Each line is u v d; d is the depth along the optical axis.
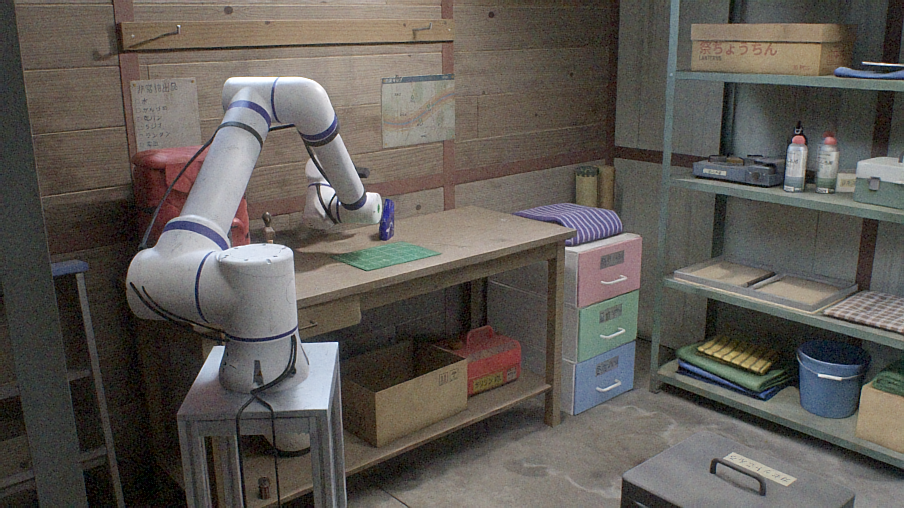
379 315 3.253
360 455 2.677
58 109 2.318
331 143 2.270
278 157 2.816
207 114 2.618
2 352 2.346
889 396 2.779
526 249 2.867
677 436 3.138
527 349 3.453
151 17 2.438
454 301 3.504
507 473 2.896
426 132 3.216
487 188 3.506
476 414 2.953
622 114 3.939
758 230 3.506
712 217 3.667
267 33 2.671
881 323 2.760
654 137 3.824
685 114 3.674
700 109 3.612
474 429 3.217
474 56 3.310
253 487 2.493
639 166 3.920
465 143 3.371
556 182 3.791
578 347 3.239
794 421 3.027
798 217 3.357
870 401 2.836
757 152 3.443
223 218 1.890
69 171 2.372
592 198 3.779
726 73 2.977
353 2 2.889
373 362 3.022
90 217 2.438
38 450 0.623
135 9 2.402
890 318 2.798
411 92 3.129
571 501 2.718
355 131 3.003
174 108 2.536
